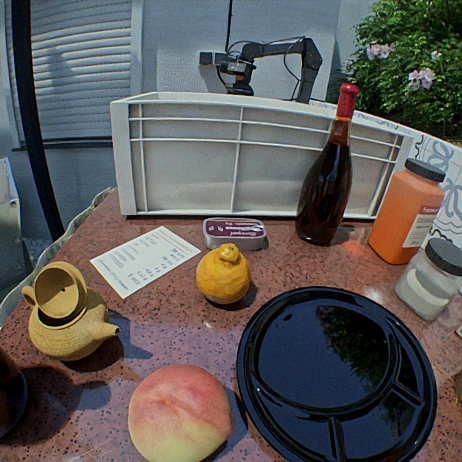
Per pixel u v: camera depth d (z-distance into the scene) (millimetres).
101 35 1038
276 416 189
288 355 248
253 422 177
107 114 1303
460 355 244
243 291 293
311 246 441
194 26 1073
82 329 196
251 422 191
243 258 300
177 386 150
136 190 441
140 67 1156
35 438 140
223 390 166
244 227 424
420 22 762
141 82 1216
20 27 731
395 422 177
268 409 195
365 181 495
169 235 427
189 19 1049
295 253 419
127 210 446
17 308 251
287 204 503
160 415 133
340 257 420
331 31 1074
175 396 145
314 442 168
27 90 922
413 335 258
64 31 990
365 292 348
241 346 243
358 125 423
